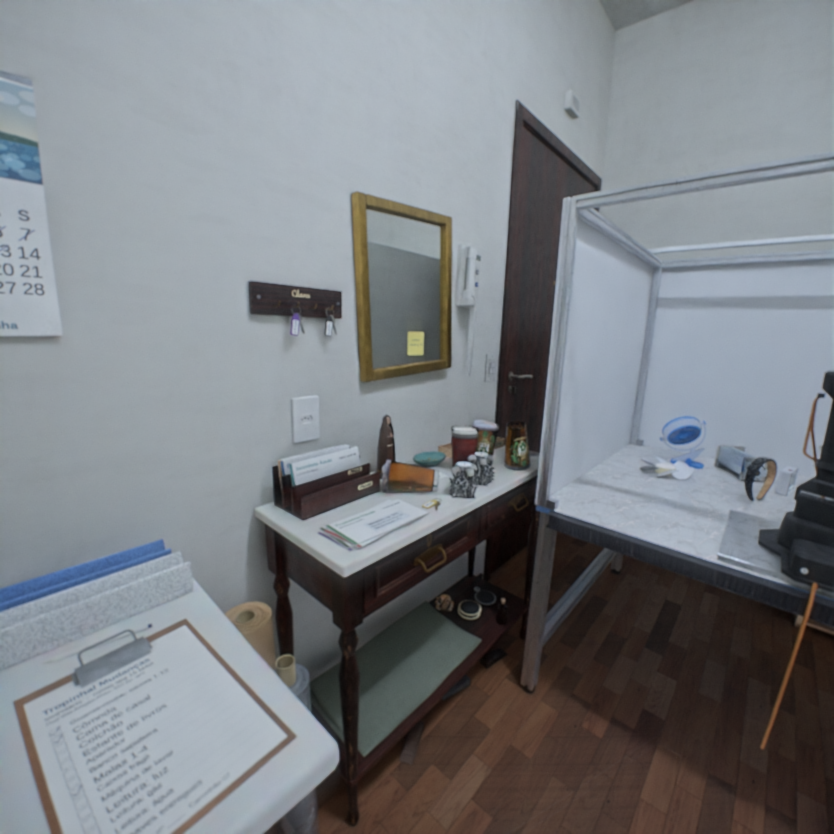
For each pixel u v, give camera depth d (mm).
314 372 1073
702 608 1841
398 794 1051
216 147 800
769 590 843
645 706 1330
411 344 1314
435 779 1092
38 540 692
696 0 1876
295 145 923
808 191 1734
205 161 790
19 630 553
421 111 1192
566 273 1073
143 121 701
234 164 832
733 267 1636
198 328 838
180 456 854
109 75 652
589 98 2020
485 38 1349
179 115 741
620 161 2233
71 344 684
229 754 451
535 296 1930
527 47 1542
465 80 1311
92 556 759
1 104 560
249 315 915
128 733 467
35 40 576
